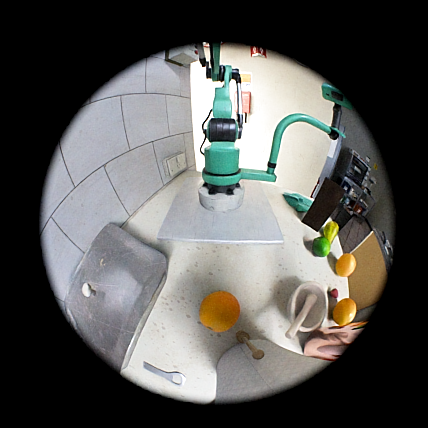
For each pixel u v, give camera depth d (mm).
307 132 773
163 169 412
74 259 119
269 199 388
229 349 111
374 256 268
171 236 260
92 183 157
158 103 219
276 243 257
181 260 235
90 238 179
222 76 114
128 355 57
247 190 396
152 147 312
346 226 1464
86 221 162
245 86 631
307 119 146
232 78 125
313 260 220
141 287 134
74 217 121
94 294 97
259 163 1362
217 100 151
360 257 465
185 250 253
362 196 1375
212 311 119
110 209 238
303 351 77
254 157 1328
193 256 243
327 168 1181
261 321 147
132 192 305
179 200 357
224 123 177
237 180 275
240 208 327
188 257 241
